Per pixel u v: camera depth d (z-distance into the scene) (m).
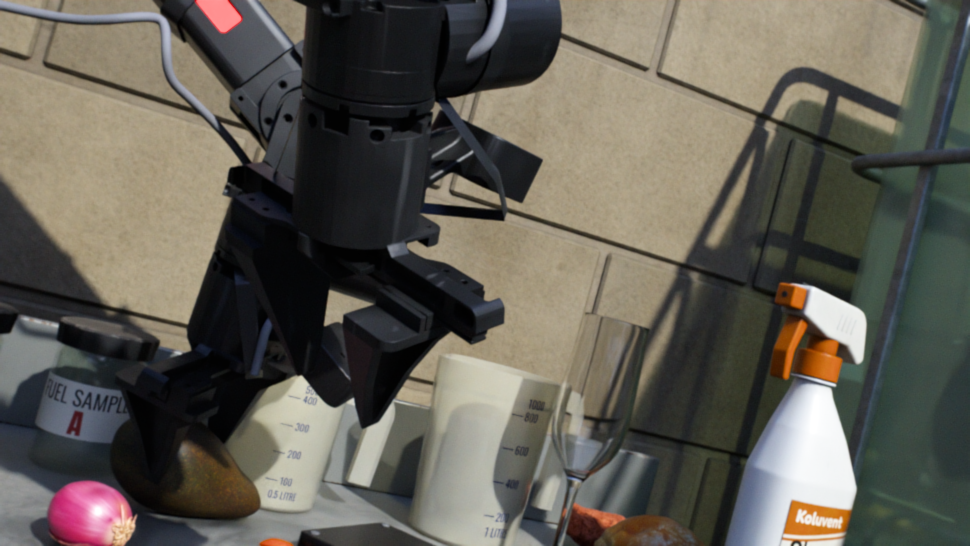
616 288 1.081
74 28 0.864
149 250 0.899
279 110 0.605
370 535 0.696
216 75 0.627
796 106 1.156
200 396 0.589
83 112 0.871
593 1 1.050
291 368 0.703
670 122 1.094
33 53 0.858
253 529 0.690
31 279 0.864
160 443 0.625
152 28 0.888
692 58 1.100
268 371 0.696
